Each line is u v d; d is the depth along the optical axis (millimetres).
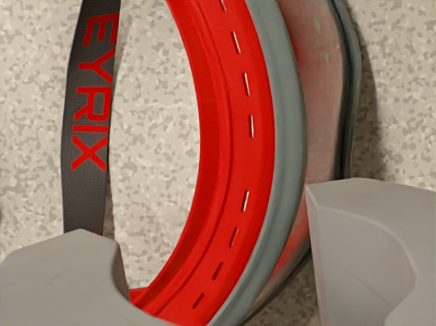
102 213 366
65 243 178
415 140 350
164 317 311
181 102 358
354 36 334
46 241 184
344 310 172
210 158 287
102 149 364
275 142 282
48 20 357
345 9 332
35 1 356
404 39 342
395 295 150
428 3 338
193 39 284
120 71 358
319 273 187
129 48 356
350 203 168
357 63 334
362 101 349
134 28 354
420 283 129
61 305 139
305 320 371
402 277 144
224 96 283
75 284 147
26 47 361
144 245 373
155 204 369
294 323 372
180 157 363
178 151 363
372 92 348
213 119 285
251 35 279
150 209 369
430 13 339
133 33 354
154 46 355
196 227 295
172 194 367
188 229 294
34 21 358
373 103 349
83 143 362
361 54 345
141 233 372
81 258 162
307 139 287
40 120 367
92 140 363
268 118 281
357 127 352
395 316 122
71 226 356
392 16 341
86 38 343
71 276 151
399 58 344
